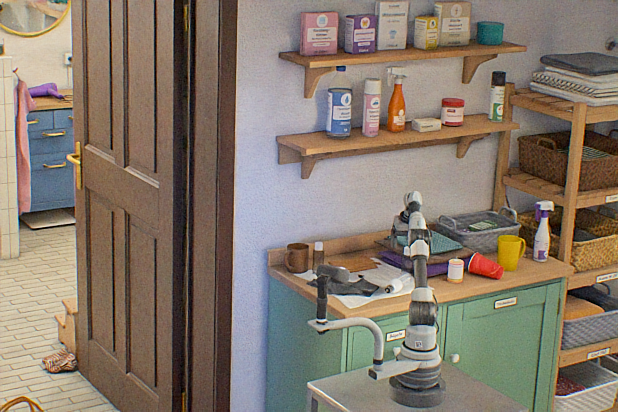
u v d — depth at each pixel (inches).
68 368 207.36
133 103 174.08
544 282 168.57
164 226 170.17
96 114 186.27
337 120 159.31
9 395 198.58
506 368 169.46
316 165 166.15
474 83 177.70
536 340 171.27
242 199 161.05
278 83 159.11
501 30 169.77
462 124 172.00
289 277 160.97
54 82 291.51
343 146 157.49
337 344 152.32
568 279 175.00
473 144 180.91
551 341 172.66
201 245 164.44
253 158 160.21
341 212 170.79
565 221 171.98
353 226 172.68
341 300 153.33
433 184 178.77
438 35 166.77
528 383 172.87
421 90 172.61
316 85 159.87
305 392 161.20
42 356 214.01
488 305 163.63
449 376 147.71
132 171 177.58
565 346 180.62
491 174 184.63
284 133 161.81
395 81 164.23
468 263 166.13
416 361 138.27
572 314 183.35
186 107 169.84
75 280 251.75
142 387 184.97
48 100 279.47
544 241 169.74
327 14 155.34
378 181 172.91
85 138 191.18
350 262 165.86
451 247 165.85
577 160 169.17
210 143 158.05
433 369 138.75
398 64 169.07
